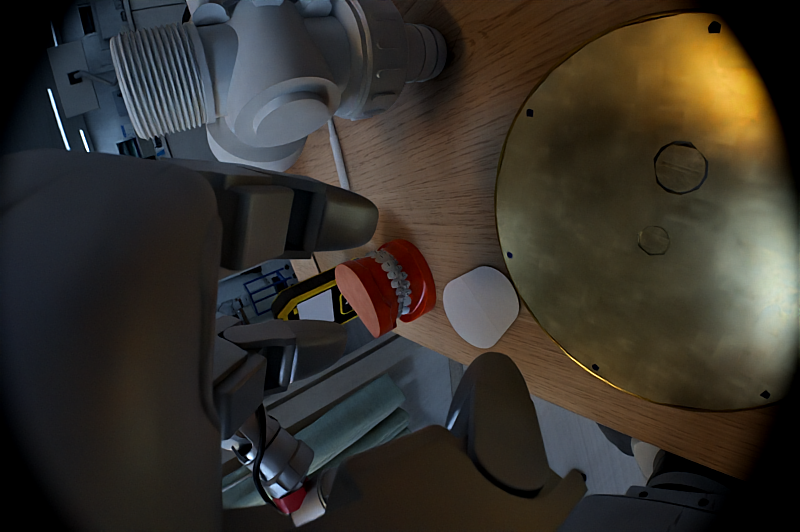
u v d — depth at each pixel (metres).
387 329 0.251
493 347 0.229
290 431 1.256
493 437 0.052
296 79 0.106
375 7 0.119
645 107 0.086
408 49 0.132
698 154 0.078
